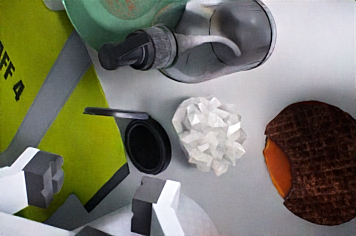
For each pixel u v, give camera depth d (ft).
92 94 1.755
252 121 1.289
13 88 2.181
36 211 2.253
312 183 1.184
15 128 2.262
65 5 1.657
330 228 1.193
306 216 1.220
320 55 1.104
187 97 1.435
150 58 0.937
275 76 1.205
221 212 1.450
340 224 1.170
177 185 0.585
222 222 1.457
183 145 1.275
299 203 1.225
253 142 1.303
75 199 2.037
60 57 1.843
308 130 1.161
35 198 0.600
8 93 2.229
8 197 0.577
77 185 1.983
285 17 1.144
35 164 0.593
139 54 0.930
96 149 1.819
